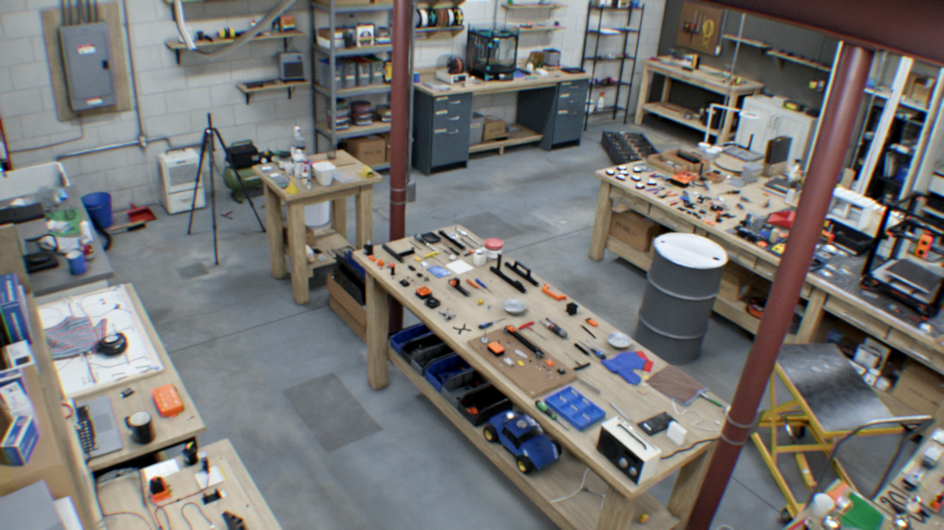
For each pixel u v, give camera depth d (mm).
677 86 9079
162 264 5078
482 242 3804
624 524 2493
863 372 4047
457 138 6927
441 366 3679
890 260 4033
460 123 6861
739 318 4654
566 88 7527
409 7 3235
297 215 4394
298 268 4584
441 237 3824
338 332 4478
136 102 5469
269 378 4016
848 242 4306
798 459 3482
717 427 2577
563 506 2935
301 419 3732
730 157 5842
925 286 3675
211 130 4914
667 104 9165
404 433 3699
